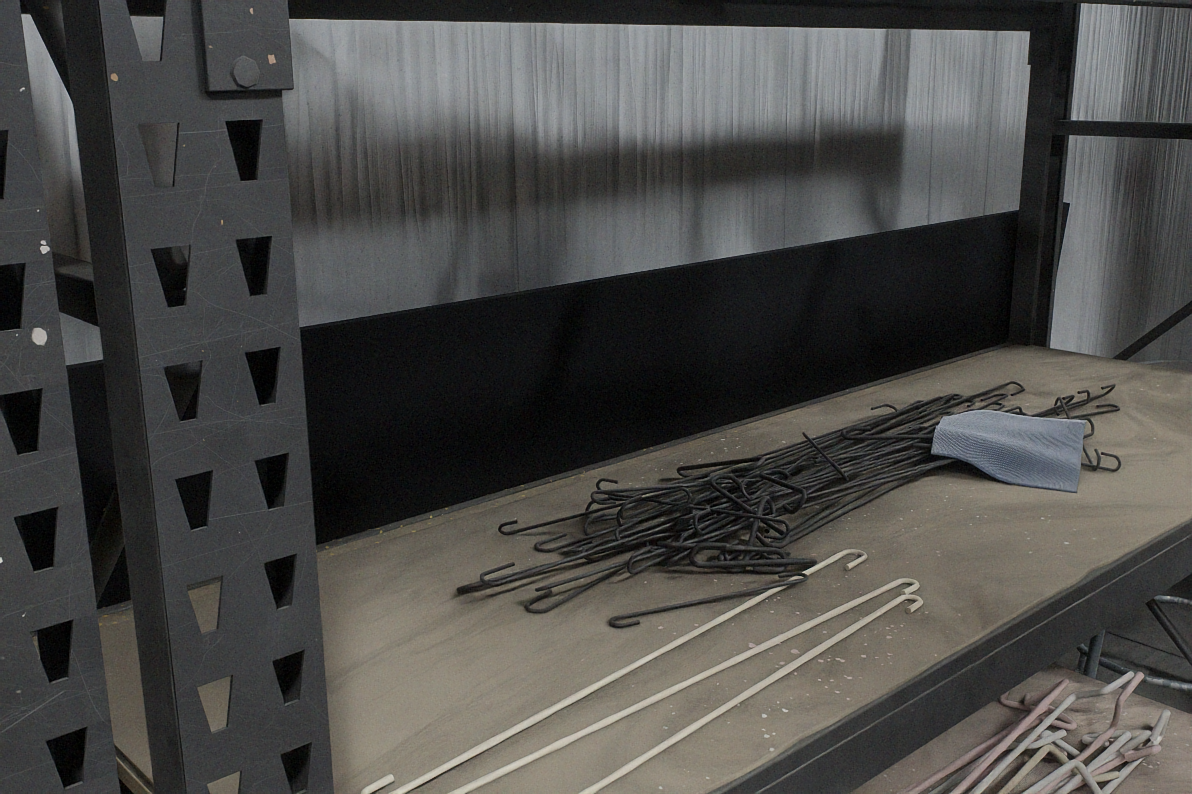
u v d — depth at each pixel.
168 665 0.558
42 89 1.307
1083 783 1.865
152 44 1.374
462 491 1.465
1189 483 1.459
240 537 0.565
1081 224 2.910
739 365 1.754
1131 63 2.933
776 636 1.083
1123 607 1.272
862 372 1.973
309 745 0.636
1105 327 3.109
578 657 1.049
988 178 2.601
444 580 1.210
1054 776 1.814
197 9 0.505
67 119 1.330
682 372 1.674
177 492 0.540
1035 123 2.108
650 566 1.238
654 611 1.128
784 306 1.785
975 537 1.302
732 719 0.946
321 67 1.518
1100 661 2.443
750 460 1.417
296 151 1.517
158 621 0.558
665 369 1.649
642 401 1.636
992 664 1.099
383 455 1.370
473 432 1.450
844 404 1.816
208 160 0.520
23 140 0.470
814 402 1.841
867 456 1.480
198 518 1.236
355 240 1.597
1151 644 2.947
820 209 2.238
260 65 0.523
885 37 2.270
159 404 0.526
